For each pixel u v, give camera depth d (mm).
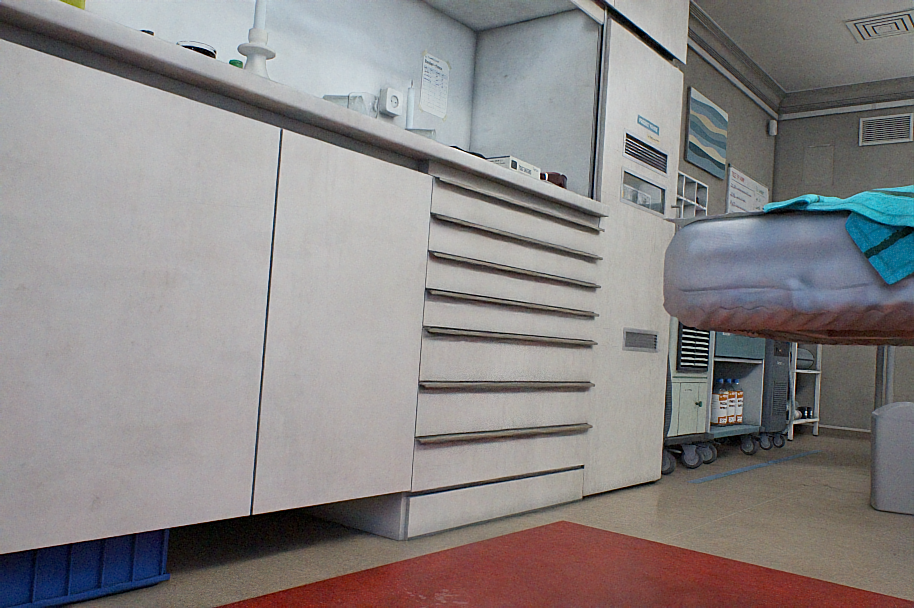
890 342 1360
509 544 2018
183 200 1464
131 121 1381
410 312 1961
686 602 1642
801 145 5969
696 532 2304
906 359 5429
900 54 5118
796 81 5737
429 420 2029
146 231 1408
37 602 1332
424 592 1590
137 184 1392
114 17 1957
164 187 1433
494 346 2242
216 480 1535
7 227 1227
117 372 1373
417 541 1985
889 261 821
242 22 2249
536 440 2426
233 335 1557
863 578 1926
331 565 1731
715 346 3762
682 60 3204
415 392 1983
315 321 1721
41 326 1271
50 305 1281
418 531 2019
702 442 3804
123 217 1374
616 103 2790
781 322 919
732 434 3974
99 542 1424
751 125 5669
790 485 3315
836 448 4945
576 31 2816
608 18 2820
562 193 2450
